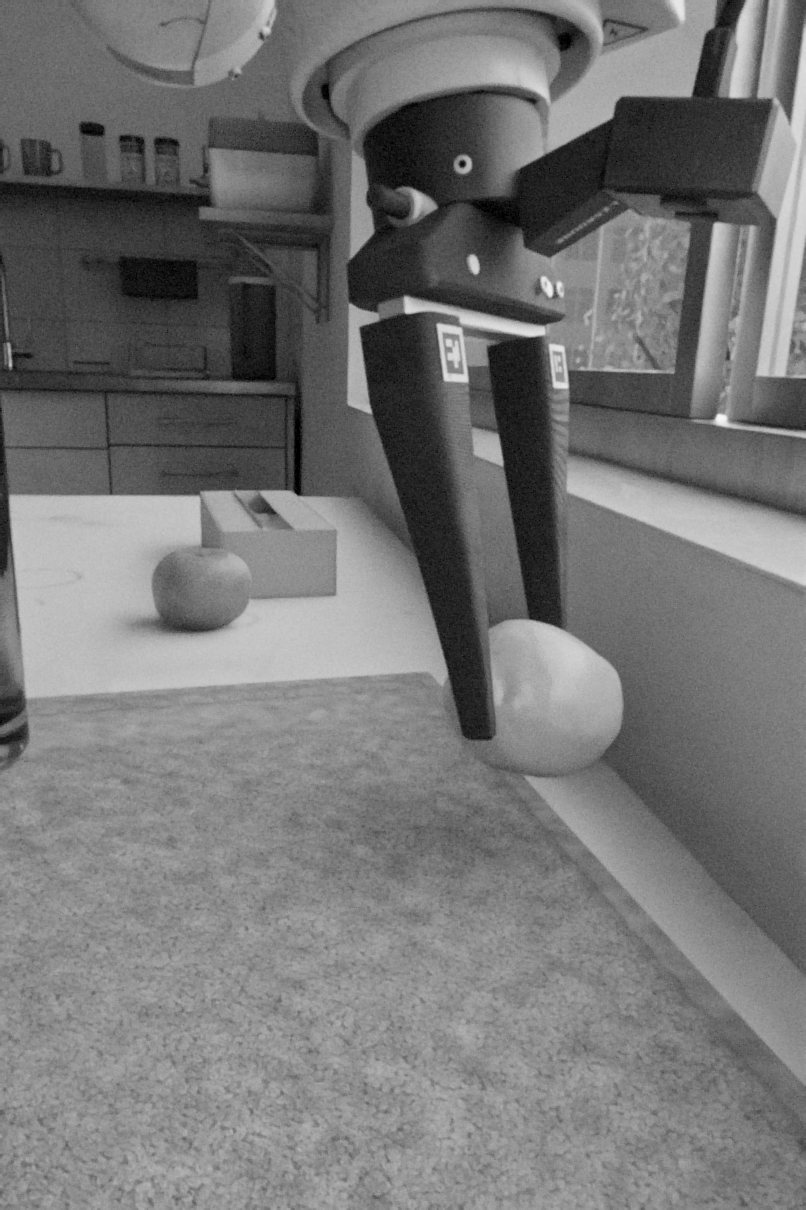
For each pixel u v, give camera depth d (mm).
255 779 354
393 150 260
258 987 237
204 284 2689
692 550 356
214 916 266
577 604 476
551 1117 199
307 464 2156
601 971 248
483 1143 192
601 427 658
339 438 1509
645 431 588
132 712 416
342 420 1464
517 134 257
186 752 376
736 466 483
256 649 525
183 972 242
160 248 2640
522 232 262
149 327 2693
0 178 2343
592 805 351
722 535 365
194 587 536
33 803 329
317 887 283
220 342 2742
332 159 1537
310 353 2022
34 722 401
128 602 616
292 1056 214
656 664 388
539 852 308
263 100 2584
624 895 284
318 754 378
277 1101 201
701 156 225
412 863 298
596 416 667
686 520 399
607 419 647
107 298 2650
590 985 242
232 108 2575
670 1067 214
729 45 226
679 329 561
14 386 2122
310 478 2081
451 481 248
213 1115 196
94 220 2587
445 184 254
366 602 637
